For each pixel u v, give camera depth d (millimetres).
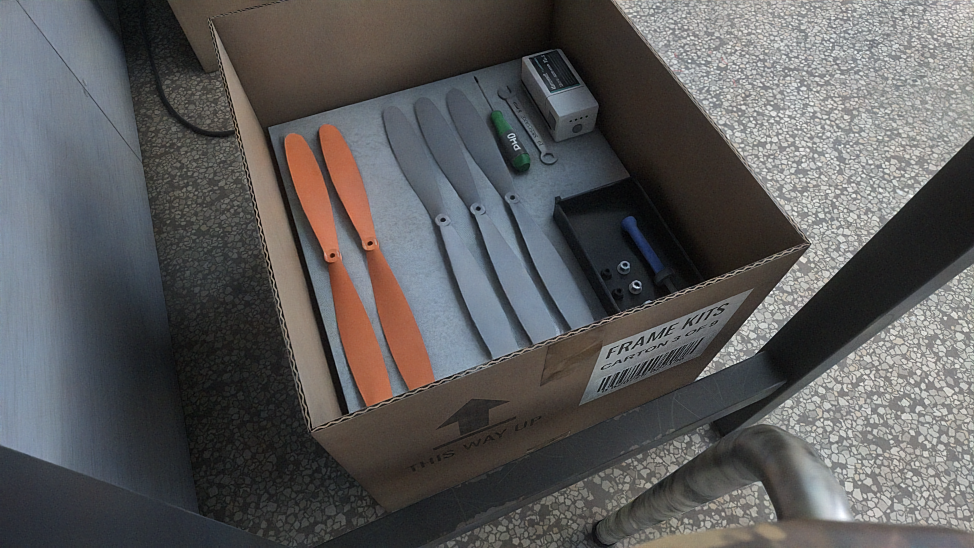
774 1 1002
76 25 747
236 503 596
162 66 919
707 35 958
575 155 611
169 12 985
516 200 572
